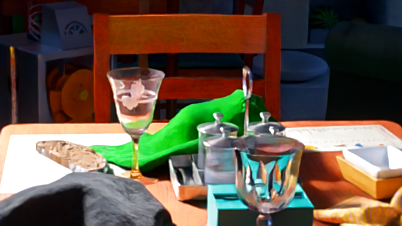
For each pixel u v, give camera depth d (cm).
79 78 294.1
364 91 289.4
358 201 147.9
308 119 479.4
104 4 324.3
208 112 165.7
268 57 217.6
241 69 384.9
